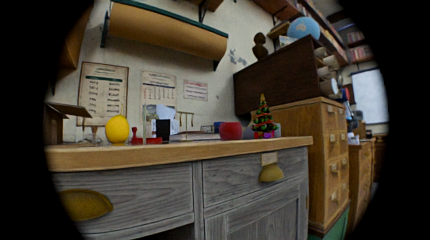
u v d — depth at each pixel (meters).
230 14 1.247
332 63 0.775
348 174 0.846
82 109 0.313
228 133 0.462
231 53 1.207
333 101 0.734
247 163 0.384
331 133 0.699
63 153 0.178
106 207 0.207
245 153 0.364
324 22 2.126
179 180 0.284
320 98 0.646
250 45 1.349
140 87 0.807
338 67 0.833
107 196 0.216
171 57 0.923
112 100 0.723
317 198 0.648
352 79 2.782
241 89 1.114
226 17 1.217
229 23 1.229
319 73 0.720
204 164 0.316
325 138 0.647
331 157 0.677
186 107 0.952
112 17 0.584
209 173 0.321
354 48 2.569
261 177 0.401
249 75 1.047
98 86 0.690
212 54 0.918
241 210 0.361
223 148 0.328
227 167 0.348
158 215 0.256
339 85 0.854
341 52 2.560
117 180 0.227
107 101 0.710
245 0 1.388
